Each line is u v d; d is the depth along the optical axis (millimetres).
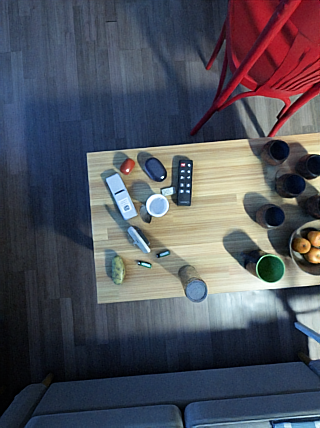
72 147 1164
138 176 734
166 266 722
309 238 688
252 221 727
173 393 880
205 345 1122
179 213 729
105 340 1125
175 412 764
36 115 1171
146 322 1128
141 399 864
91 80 1177
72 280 1137
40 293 1135
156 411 769
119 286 720
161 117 1168
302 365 972
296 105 804
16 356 1124
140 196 731
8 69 1181
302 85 636
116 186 708
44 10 1193
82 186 1156
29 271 1140
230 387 885
